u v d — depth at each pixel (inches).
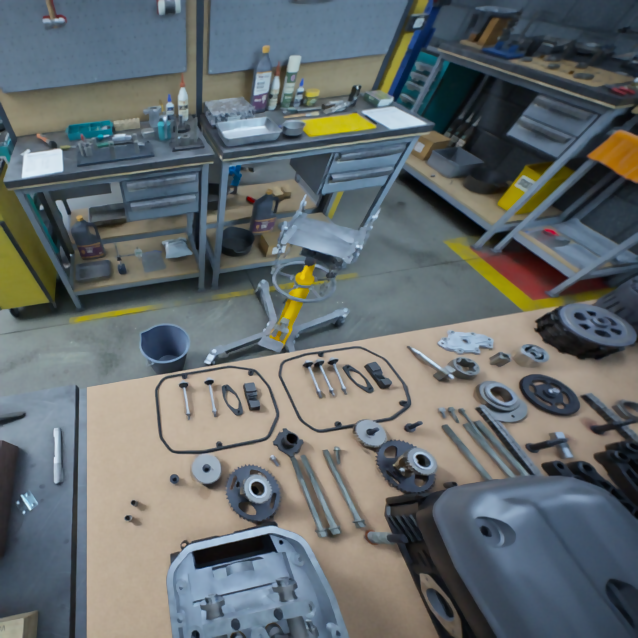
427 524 13.14
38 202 78.45
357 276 84.54
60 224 77.85
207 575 13.63
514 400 19.14
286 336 69.16
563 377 20.64
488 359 21.74
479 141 101.79
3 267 65.89
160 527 16.74
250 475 16.31
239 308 79.94
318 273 86.10
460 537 11.53
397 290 80.68
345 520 16.47
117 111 61.35
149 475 18.36
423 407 19.93
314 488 17.20
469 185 92.22
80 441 19.88
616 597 9.91
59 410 25.69
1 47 50.56
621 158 59.58
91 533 16.75
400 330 73.03
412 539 14.56
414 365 21.78
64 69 54.18
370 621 14.09
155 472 18.44
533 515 10.46
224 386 21.47
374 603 14.44
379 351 22.62
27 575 19.14
